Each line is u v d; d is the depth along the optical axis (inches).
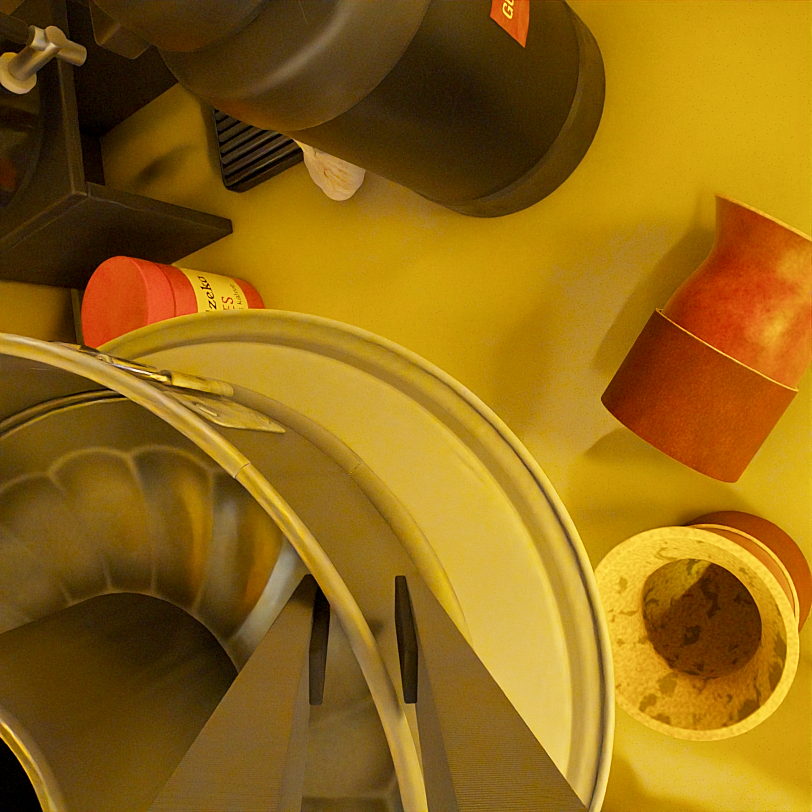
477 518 7.49
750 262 14.71
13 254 25.84
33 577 8.40
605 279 19.87
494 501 7.47
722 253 15.33
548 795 2.74
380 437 7.75
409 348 23.34
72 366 5.17
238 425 6.10
